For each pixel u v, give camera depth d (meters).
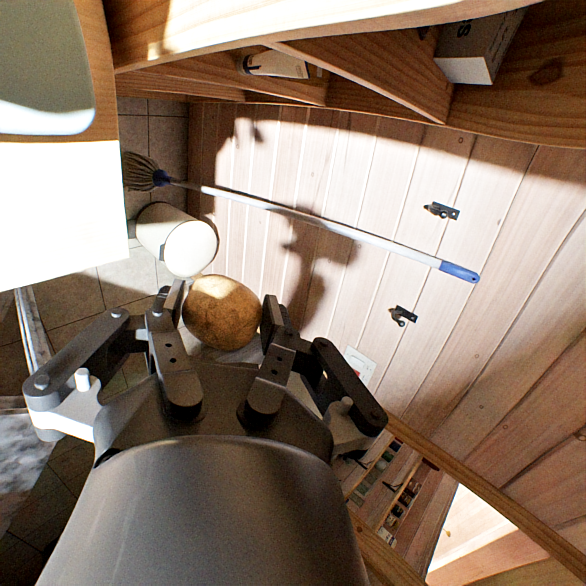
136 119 1.075
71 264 0.380
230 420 0.094
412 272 0.738
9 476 0.468
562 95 0.389
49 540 1.758
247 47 0.476
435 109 0.452
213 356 2.186
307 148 0.846
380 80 0.310
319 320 1.038
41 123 0.230
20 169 0.288
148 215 1.233
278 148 0.925
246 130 1.001
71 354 0.096
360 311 0.898
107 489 0.051
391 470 2.442
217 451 0.056
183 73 0.426
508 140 0.490
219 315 0.160
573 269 0.477
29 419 0.450
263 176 1.015
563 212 0.464
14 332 1.082
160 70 0.399
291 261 1.048
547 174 0.464
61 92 0.230
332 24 0.139
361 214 0.793
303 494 0.055
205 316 0.159
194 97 1.062
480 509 5.376
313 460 0.066
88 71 0.237
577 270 0.473
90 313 1.321
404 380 0.851
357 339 0.940
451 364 0.725
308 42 0.218
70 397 0.088
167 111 1.149
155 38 0.261
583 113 0.381
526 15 0.393
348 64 0.262
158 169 1.043
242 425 0.094
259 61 0.439
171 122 1.187
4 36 0.197
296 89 0.604
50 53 0.215
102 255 0.411
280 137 0.904
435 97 0.432
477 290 0.627
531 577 0.800
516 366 0.600
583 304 0.480
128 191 1.172
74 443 1.558
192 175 1.345
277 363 0.119
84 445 1.621
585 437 0.537
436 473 2.426
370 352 0.916
